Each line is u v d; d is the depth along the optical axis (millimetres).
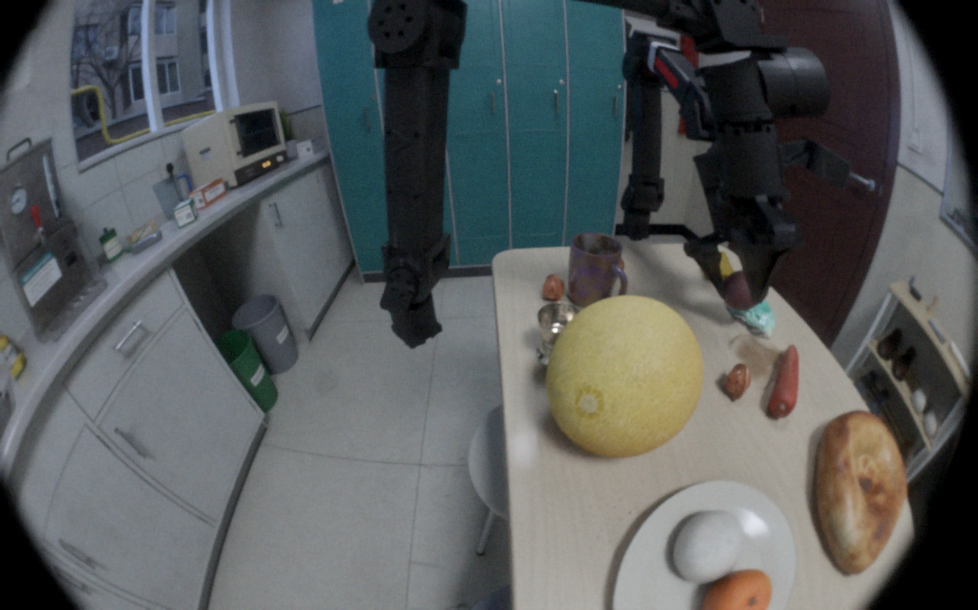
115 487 271
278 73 1619
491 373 1294
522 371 362
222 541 592
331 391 1241
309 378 1304
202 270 1216
